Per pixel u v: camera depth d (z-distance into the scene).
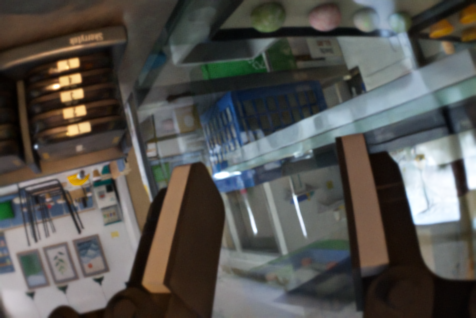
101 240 6.171
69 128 0.312
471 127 0.187
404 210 0.067
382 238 0.060
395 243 0.062
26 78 0.321
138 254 0.080
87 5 0.287
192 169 0.090
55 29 0.303
